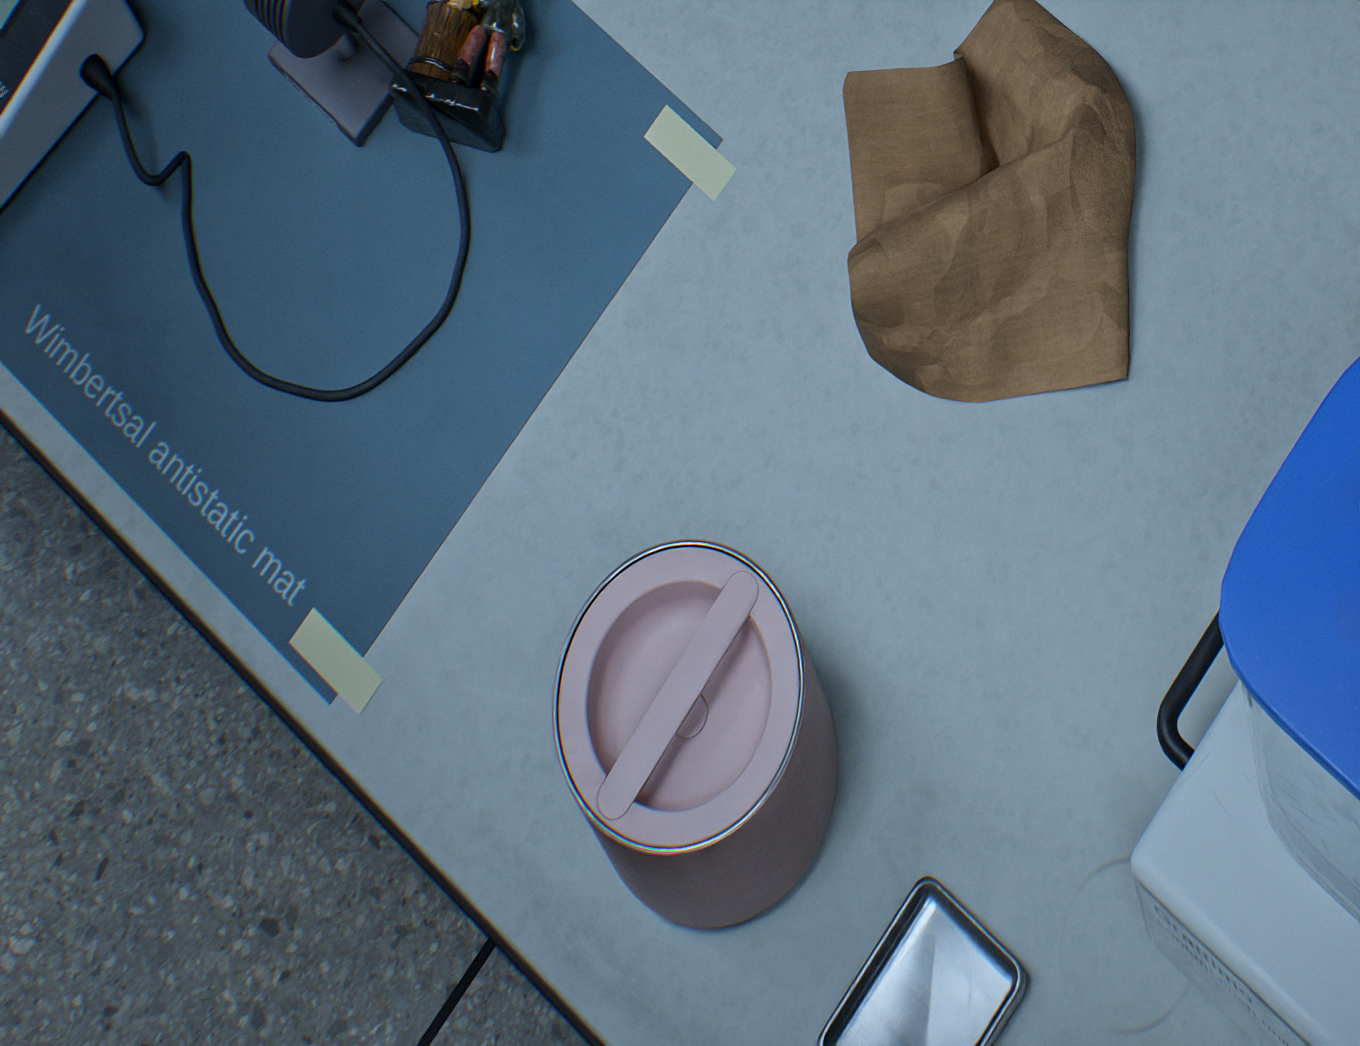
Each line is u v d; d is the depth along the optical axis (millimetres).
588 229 1898
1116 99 1859
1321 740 1472
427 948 2722
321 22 1882
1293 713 1477
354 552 1848
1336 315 1835
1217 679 1774
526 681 1813
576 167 1912
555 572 1832
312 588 1843
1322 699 1478
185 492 1870
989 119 1893
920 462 1832
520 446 1859
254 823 2772
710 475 1842
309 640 1833
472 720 1809
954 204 1823
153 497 1871
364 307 1897
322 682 1825
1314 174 1864
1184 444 1819
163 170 1925
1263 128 1877
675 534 1832
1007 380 1836
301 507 1860
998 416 1836
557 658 1816
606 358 1871
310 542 1852
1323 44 1890
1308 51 1890
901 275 1809
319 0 1872
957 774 1771
